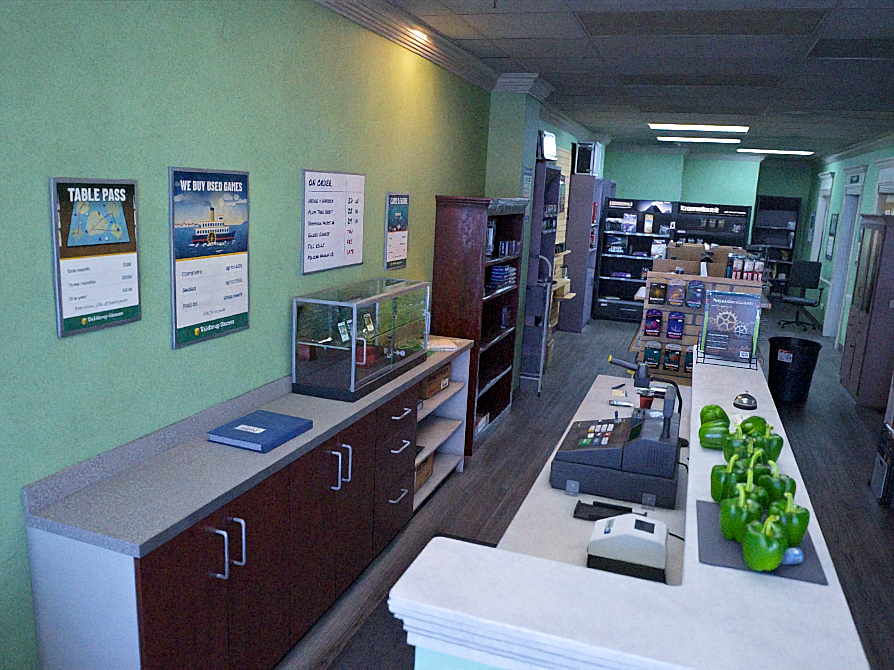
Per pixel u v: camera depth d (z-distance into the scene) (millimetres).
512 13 3625
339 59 3327
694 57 4463
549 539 1976
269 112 2848
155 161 2283
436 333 4938
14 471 1909
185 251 2454
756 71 4792
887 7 3065
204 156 2507
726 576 1412
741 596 1341
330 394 3147
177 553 1978
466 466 4833
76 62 1944
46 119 1877
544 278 6978
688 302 4863
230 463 2386
